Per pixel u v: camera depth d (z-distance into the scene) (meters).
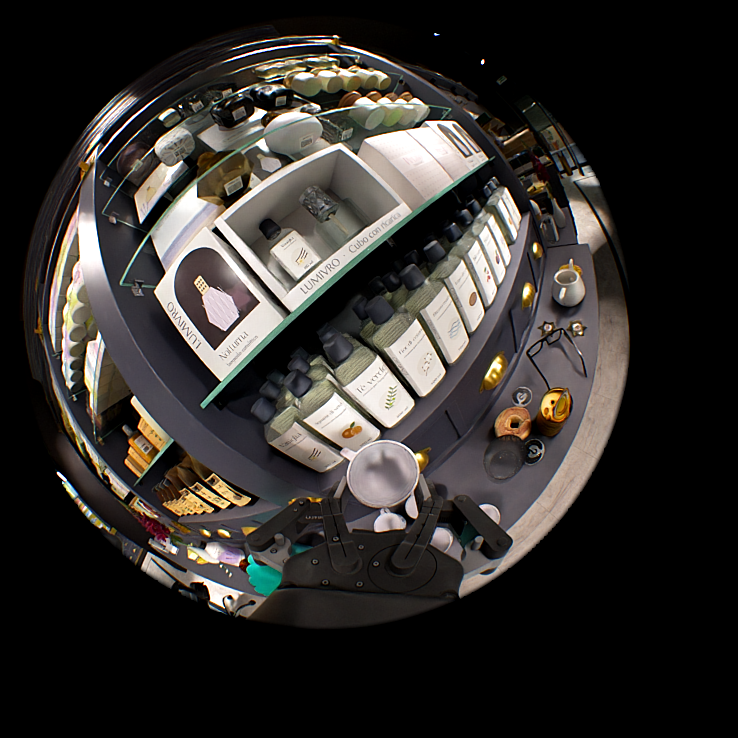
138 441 0.203
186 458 0.220
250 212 0.197
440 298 0.209
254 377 0.366
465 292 0.220
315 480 0.222
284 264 0.238
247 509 0.212
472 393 0.228
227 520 0.191
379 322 0.218
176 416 0.149
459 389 0.206
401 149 0.184
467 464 0.192
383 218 0.195
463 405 0.228
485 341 0.207
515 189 0.222
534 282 0.247
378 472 0.130
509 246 0.269
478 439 0.218
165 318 0.217
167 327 0.211
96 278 0.101
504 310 0.209
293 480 0.191
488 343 0.207
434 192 0.201
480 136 0.175
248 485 0.175
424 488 0.070
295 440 0.211
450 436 0.237
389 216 0.196
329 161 0.196
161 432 0.185
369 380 0.209
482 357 0.208
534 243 0.238
